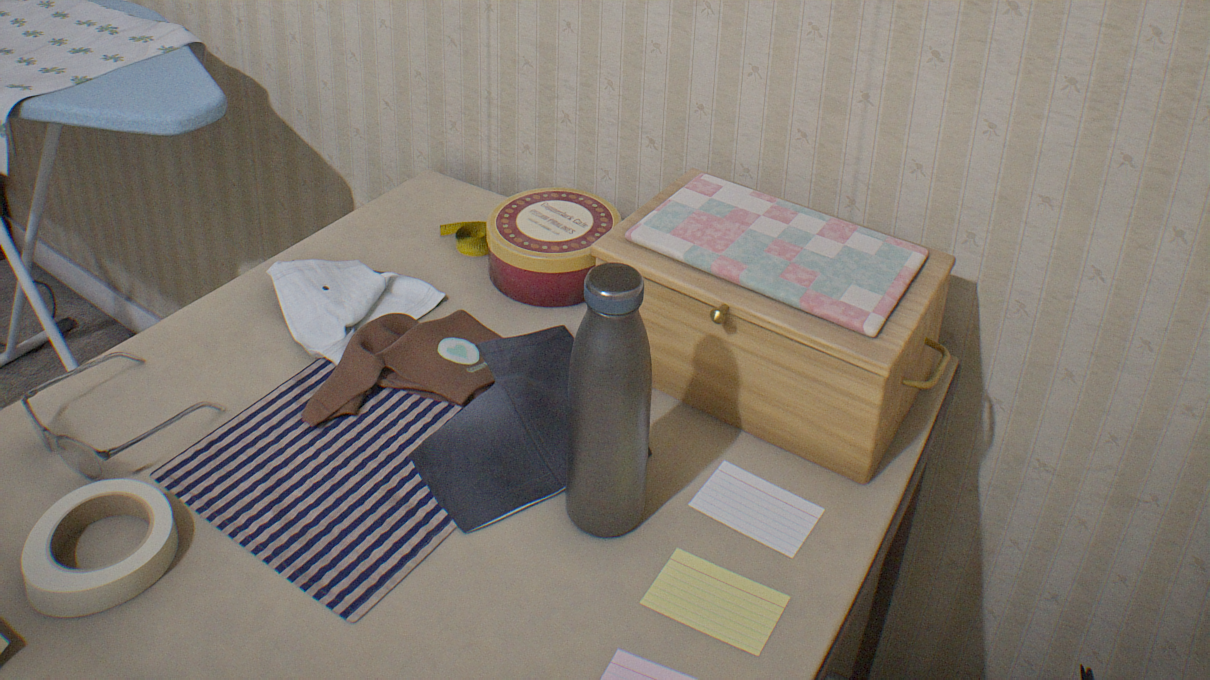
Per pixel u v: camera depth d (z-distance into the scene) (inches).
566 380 36.53
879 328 31.62
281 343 38.00
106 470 30.38
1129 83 34.16
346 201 59.52
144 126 43.39
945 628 44.72
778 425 33.51
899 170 39.74
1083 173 35.87
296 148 60.73
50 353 75.60
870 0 38.41
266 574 27.17
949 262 36.06
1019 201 37.45
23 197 86.14
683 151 45.19
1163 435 36.61
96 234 79.27
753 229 36.97
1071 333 37.70
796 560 28.99
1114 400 37.40
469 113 51.92
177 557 27.32
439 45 51.72
